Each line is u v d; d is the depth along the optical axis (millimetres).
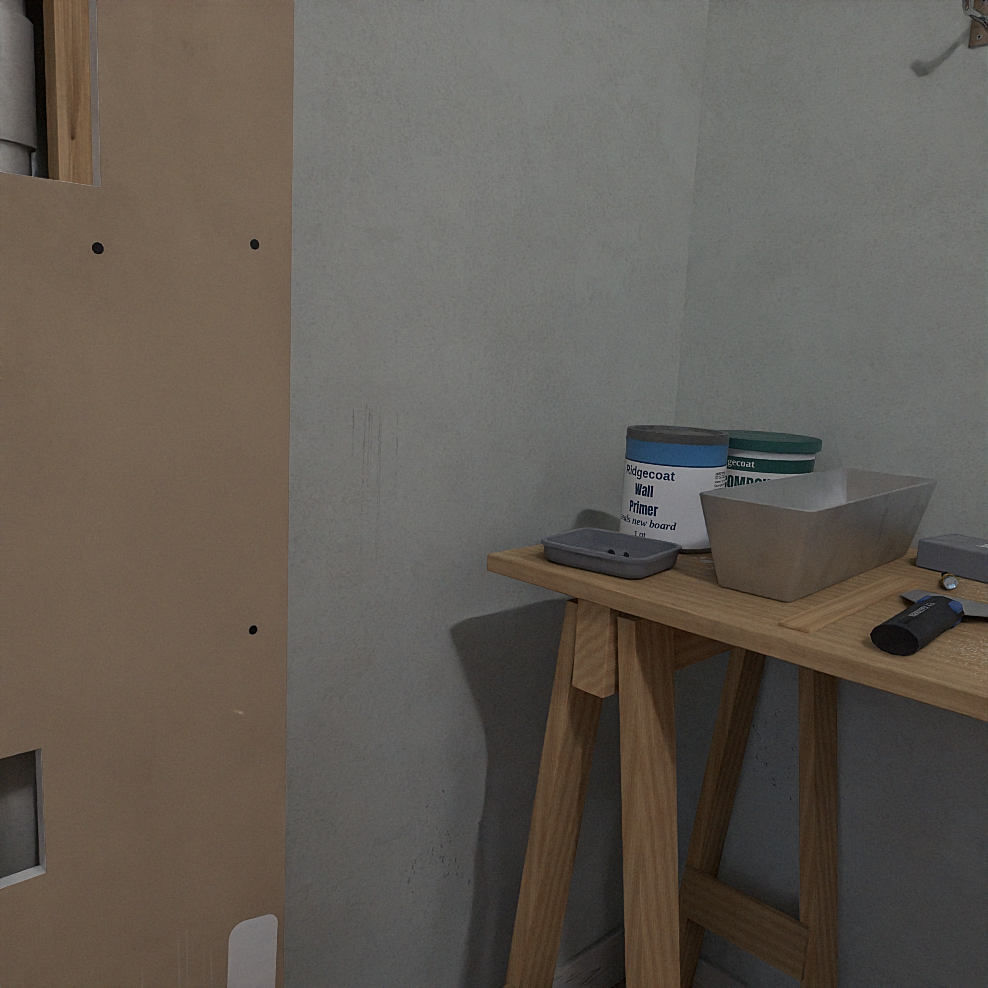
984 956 1031
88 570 621
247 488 697
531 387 1054
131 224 605
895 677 612
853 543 828
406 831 1021
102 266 596
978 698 576
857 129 1057
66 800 634
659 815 830
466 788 1081
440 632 1011
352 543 905
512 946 943
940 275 1005
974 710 578
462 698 1053
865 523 832
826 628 698
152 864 689
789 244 1128
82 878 651
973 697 578
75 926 653
